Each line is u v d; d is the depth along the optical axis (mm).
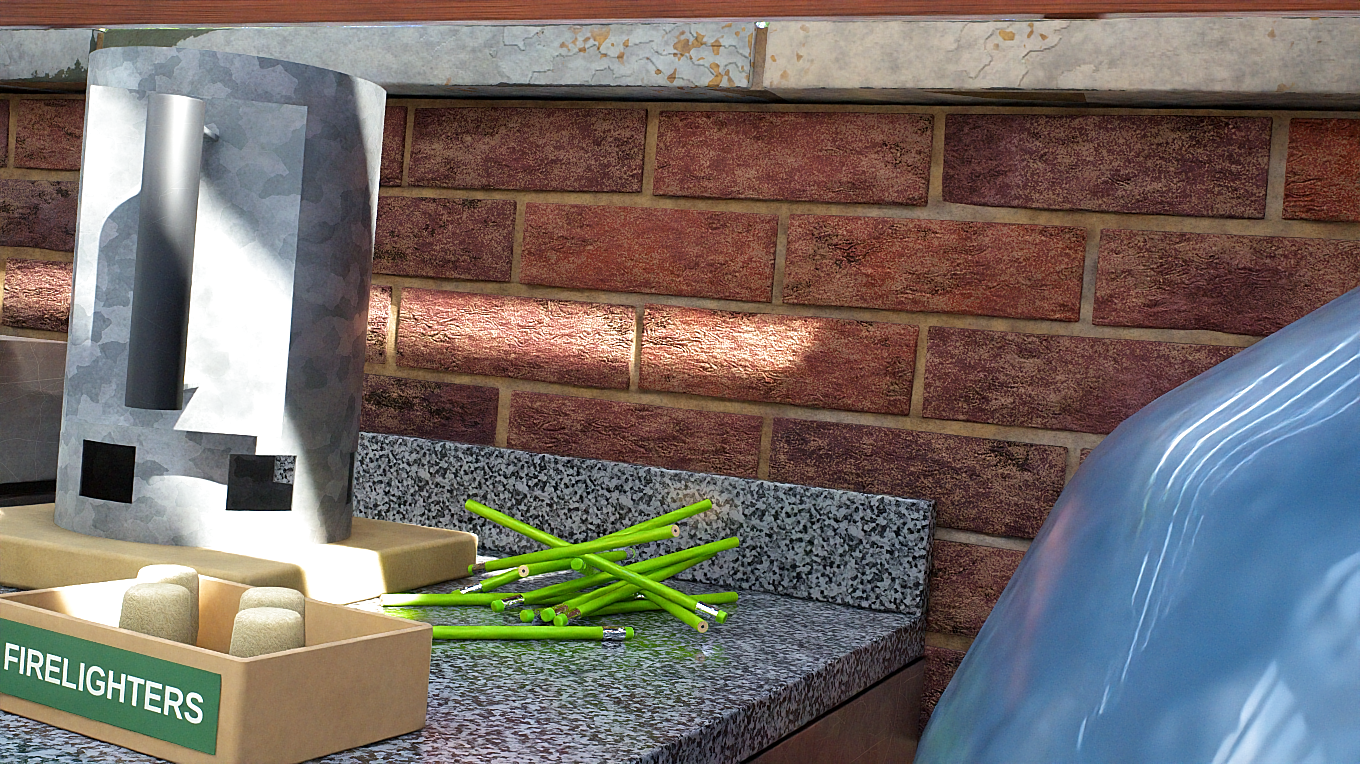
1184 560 364
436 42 1200
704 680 786
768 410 1117
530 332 1196
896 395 1075
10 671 614
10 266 1428
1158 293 1002
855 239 1086
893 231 1075
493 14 1318
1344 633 312
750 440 1119
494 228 1210
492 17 1318
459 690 719
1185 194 996
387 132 1253
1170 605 360
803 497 1076
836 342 1092
